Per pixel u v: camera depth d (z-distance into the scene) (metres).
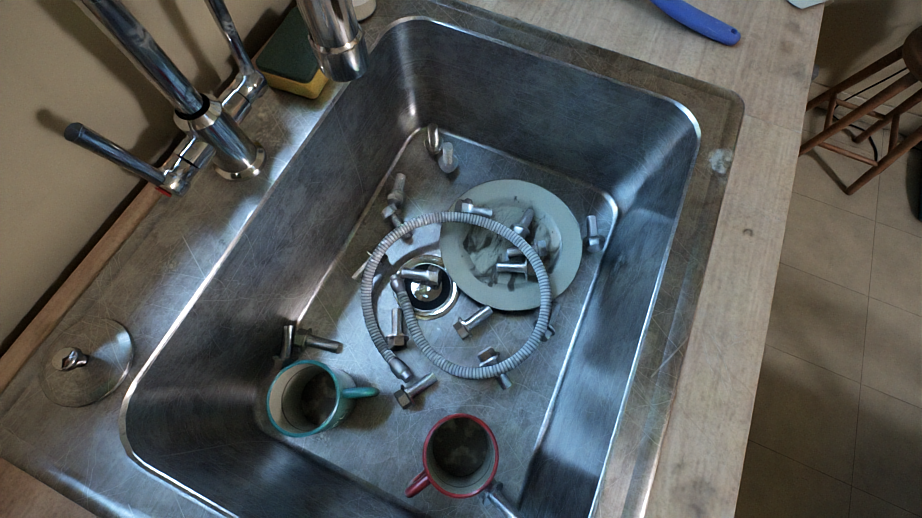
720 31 0.471
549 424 0.499
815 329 1.273
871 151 1.514
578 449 0.382
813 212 1.421
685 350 0.354
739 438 0.329
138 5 0.357
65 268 0.389
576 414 0.427
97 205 0.393
